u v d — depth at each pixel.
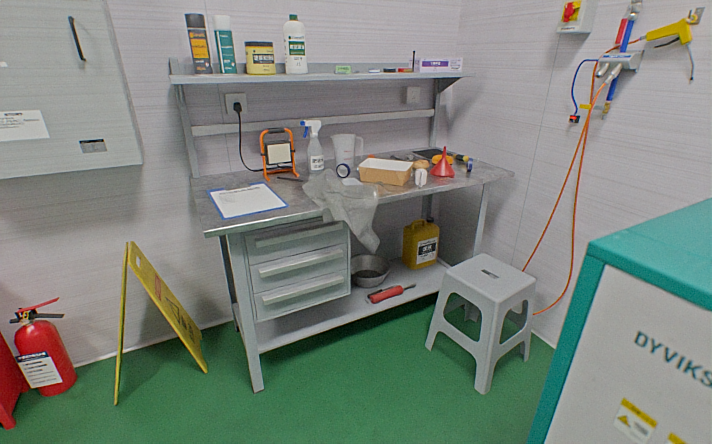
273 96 1.611
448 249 2.373
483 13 1.768
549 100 1.551
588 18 1.315
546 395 0.868
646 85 1.230
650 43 1.198
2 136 1.076
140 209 1.528
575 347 0.775
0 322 1.441
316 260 1.377
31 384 1.438
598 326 0.719
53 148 1.143
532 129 1.651
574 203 1.526
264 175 1.553
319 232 1.335
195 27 1.230
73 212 1.418
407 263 2.075
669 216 0.812
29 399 1.477
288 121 1.648
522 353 1.719
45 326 1.419
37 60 1.050
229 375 1.594
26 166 1.128
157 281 1.526
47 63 1.063
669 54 1.159
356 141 1.895
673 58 1.152
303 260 1.357
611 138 1.361
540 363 1.667
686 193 1.189
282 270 1.321
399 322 1.918
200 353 1.632
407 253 2.053
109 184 1.440
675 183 1.211
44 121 1.108
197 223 1.663
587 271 0.715
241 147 1.629
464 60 1.935
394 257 2.349
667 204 1.242
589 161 1.450
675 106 1.171
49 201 1.368
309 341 1.787
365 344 1.770
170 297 1.599
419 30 1.827
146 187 1.507
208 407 1.449
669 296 0.598
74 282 1.513
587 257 0.709
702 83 1.102
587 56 1.380
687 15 1.102
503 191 1.870
